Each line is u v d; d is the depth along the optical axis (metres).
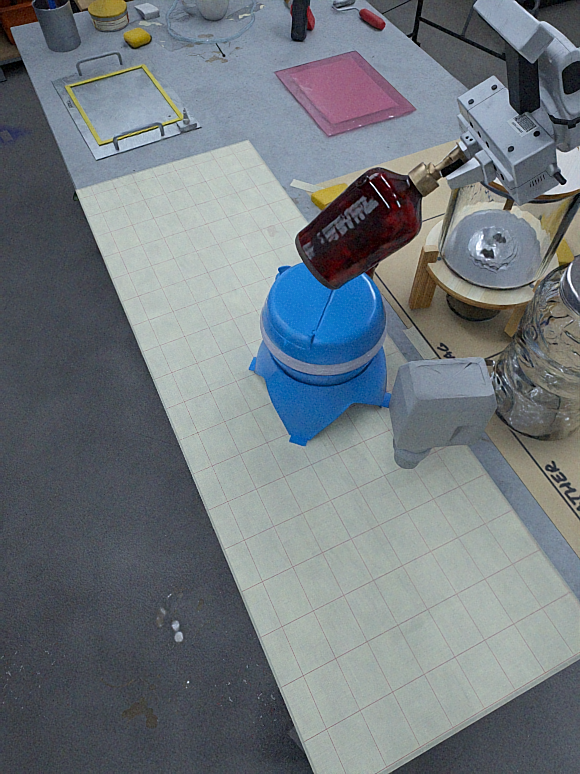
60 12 1.582
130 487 1.887
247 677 1.579
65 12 1.592
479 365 0.757
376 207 0.614
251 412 0.999
